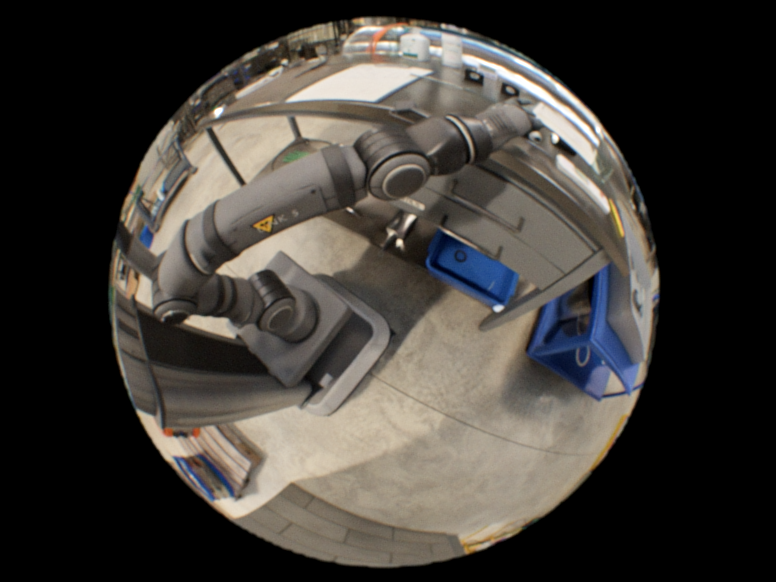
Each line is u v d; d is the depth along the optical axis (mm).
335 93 301
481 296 836
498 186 342
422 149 185
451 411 959
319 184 175
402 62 392
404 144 173
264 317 415
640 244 1161
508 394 957
